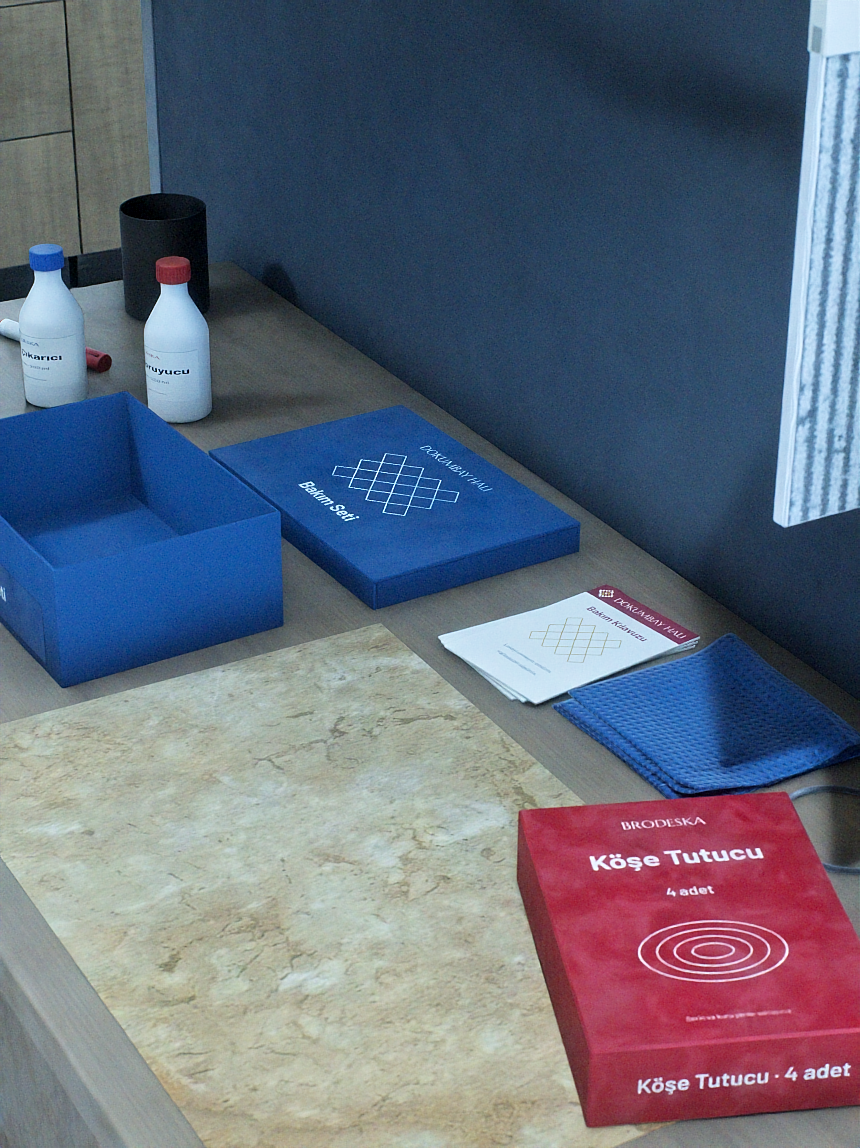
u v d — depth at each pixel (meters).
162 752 1.489
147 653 1.587
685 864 1.293
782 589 1.607
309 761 1.481
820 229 1.120
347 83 2.008
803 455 1.176
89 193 4.647
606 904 1.259
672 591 1.690
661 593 1.687
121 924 1.325
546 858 1.297
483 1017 1.252
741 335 1.582
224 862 1.380
